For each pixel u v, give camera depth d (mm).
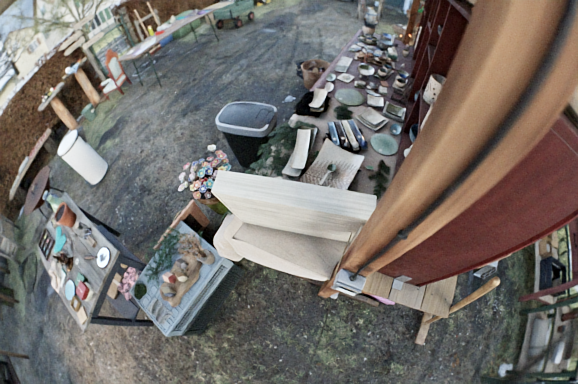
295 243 839
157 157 2142
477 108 96
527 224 237
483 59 71
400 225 251
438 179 162
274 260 834
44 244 884
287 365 1288
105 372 1118
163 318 1006
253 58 3012
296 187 569
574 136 96
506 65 63
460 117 108
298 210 579
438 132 136
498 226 284
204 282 1112
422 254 502
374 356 1288
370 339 1348
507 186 216
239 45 3324
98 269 843
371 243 333
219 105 2468
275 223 779
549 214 192
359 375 1231
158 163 2101
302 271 814
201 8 4455
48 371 890
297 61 2901
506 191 223
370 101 1184
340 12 4328
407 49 1627
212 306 1467
